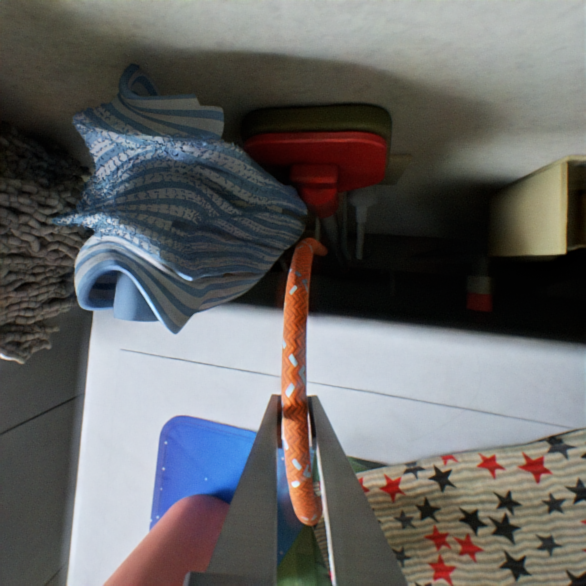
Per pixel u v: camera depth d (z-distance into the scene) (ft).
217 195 0.624
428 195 1.640
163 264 0.566
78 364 3.179
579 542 0.748
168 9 0.505
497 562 0.785
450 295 2.359
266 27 0.528
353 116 0.740
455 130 0.856
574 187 1.154
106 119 0.558
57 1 0.505
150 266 0.572
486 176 1.239
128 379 1.136
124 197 0.570
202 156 0.579
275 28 0.528
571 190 1.163
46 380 2.837
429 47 0.543
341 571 0.348
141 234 0.521
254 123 0.808
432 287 3.219
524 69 0.581
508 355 0.861
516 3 0.442
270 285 2.038
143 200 0.564
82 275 0.595
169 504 1.060
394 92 0.694
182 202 0.574
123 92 0.603
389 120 0.755
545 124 0.783
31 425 2.718
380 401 0.928
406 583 0.335
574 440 0.769
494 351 0.870
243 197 0.633
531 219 1.125
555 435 0.797
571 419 0.818
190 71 0.677
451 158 1.072
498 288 3.543
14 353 1.076
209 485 1.031
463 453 0.849
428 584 0.836
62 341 2.982
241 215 0.677
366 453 0.927
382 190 1.613
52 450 2.934
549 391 0.833
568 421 0.819
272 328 1.026
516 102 0.694
